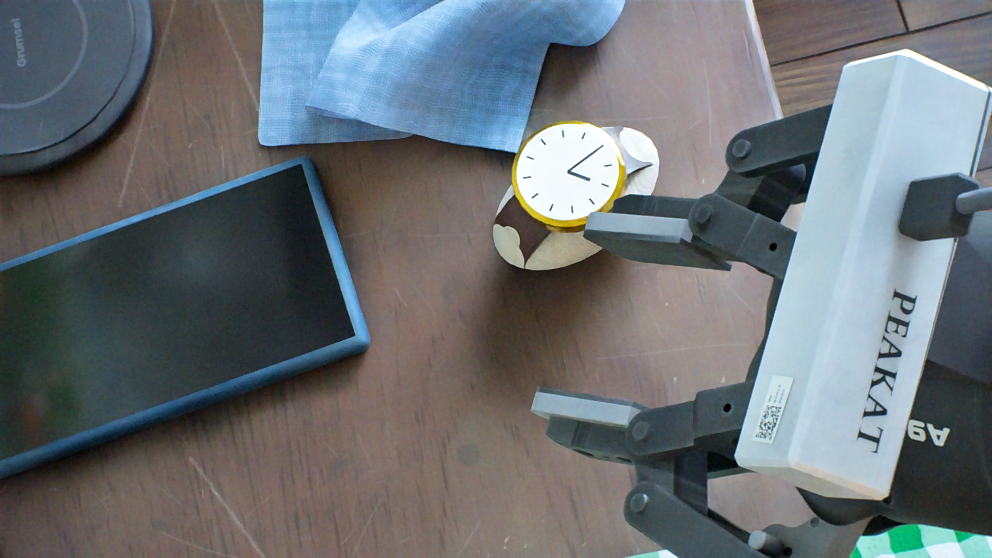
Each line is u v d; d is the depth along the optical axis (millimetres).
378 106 869
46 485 872
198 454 868
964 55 1795
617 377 857
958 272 529
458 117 891
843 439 510
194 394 865
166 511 864
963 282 531
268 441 867
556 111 890
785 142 640
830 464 508
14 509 871
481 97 893
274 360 865
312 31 911
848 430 510
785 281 532
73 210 904
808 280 523
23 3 922
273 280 874
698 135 880
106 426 866
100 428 866
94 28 915
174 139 907
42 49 915
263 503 860
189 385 866
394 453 859
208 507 862
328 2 914
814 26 1817
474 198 884
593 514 843
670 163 878
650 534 628
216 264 879
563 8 877
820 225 527
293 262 875
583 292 868
